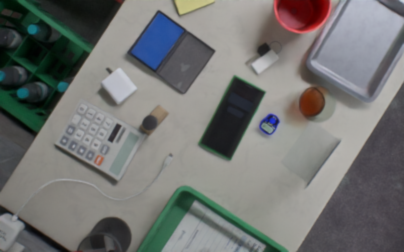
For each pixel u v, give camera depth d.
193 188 0.874
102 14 1.706
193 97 0.938
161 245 0.926
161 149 0.935
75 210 0.931
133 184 0.933
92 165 0.918
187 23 0.942
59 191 0.932
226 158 0.925
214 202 0.873
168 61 0.937
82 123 0.918
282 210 0.931
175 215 0.928
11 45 1.568
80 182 0.933
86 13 1.706
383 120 1.693
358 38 0.938
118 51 0.941
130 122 0.936
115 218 0.921
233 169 0.933
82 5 1.707
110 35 0.942
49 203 0.932
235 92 0.929
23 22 1.701
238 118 0.927
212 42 0.941
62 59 1.599
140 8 0.943
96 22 1.705
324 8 0.868
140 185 0.933
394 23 0.938
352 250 1.679
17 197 0.932
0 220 0.771
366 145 1.690
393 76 0.938
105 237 0.883
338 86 0.908
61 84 1.466
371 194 1.685
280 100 0.937
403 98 1.695
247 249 0.924
